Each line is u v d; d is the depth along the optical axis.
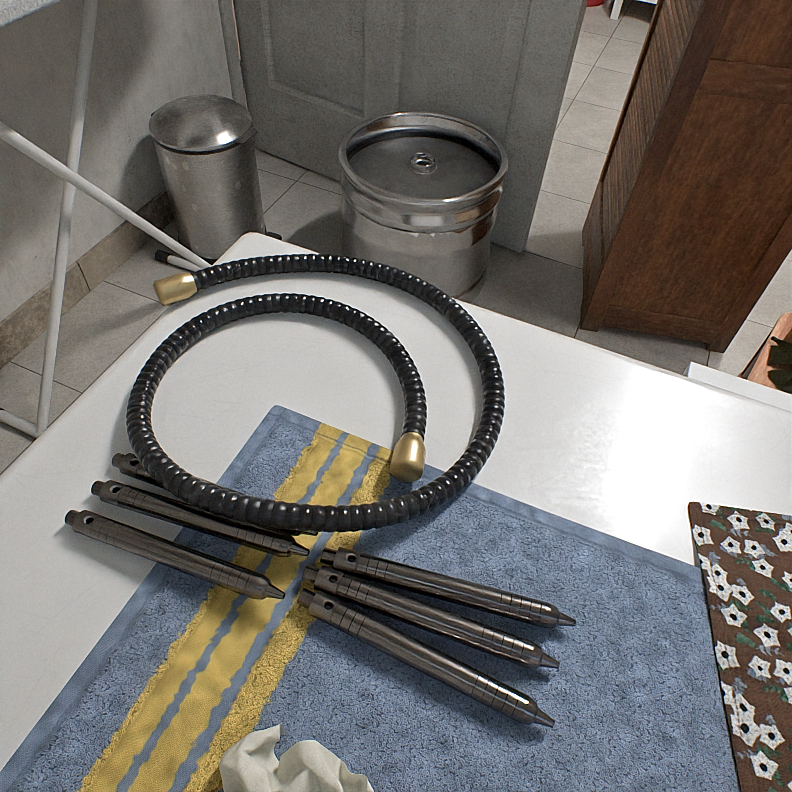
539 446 0.406
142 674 0.308
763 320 1.742
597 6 3.101
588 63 2.702
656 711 0.306
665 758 0.294
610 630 0.330
